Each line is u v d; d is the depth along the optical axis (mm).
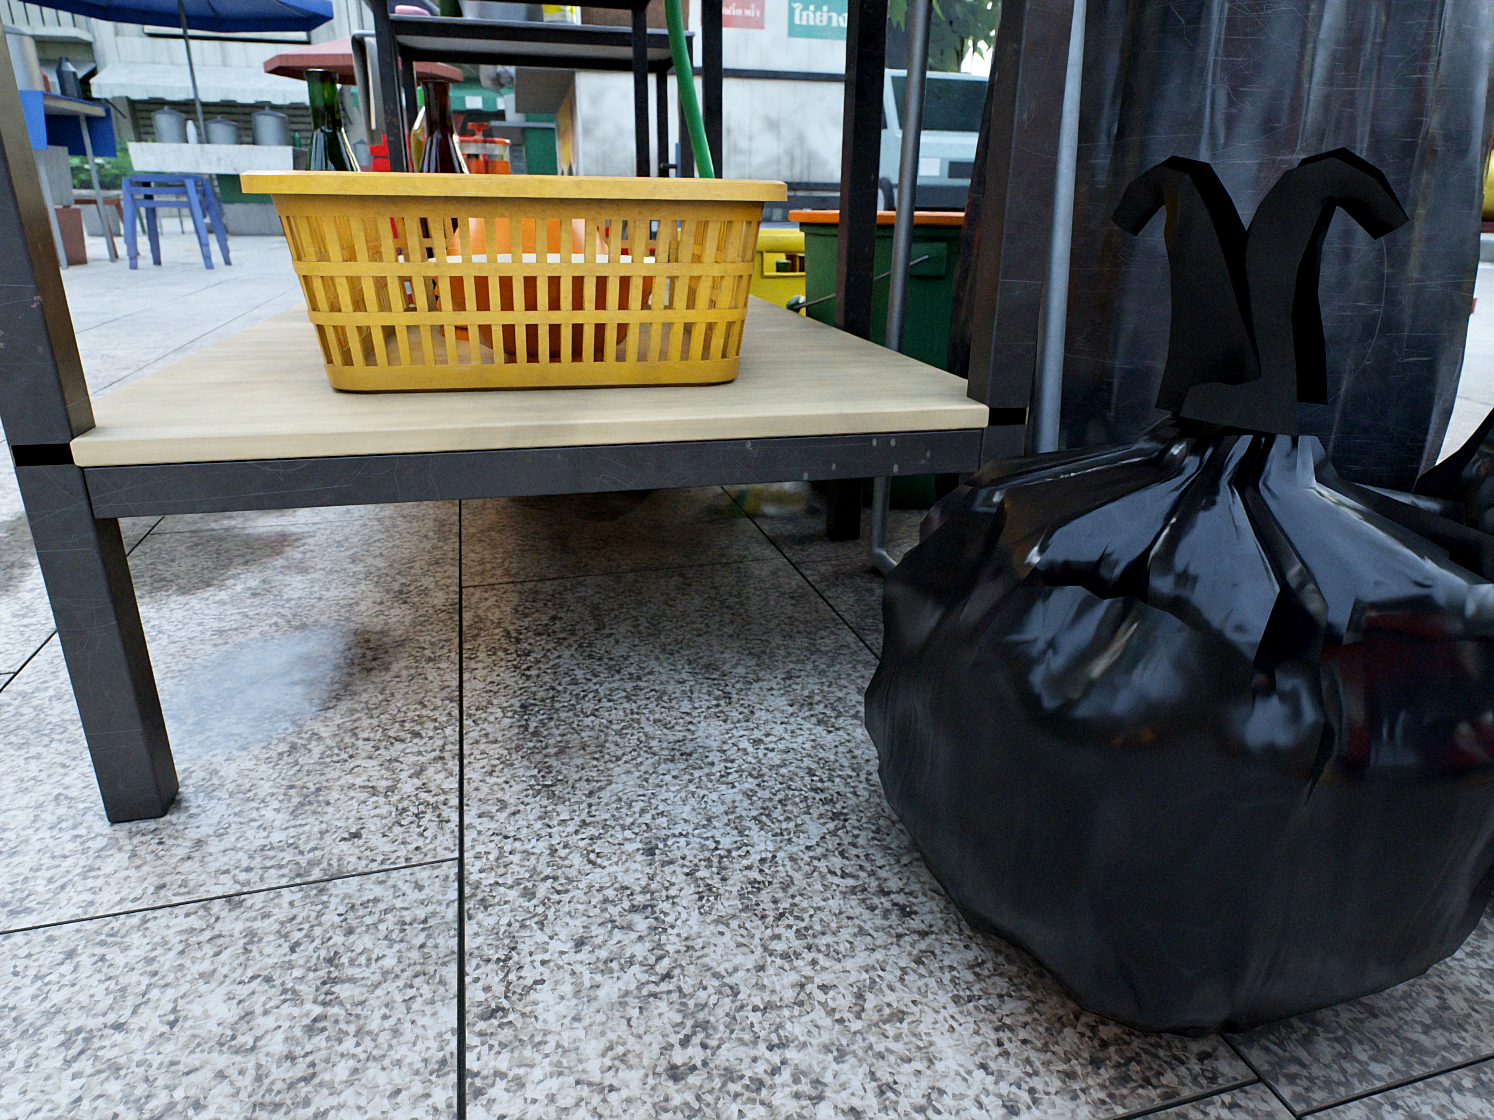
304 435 465
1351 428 608
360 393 555
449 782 551
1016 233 515
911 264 943
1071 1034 388
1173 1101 360
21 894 458
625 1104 355
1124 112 570
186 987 405
